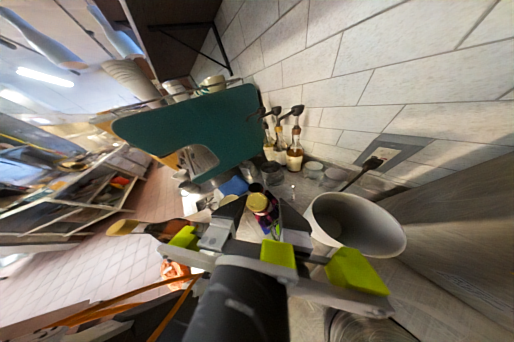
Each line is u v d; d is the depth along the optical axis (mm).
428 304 172
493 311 139
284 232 87
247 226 367
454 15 121
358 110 242
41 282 1132
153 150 335
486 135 156
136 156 2720
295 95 325
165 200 1731
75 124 2548
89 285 1000
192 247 95
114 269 1062
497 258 97
